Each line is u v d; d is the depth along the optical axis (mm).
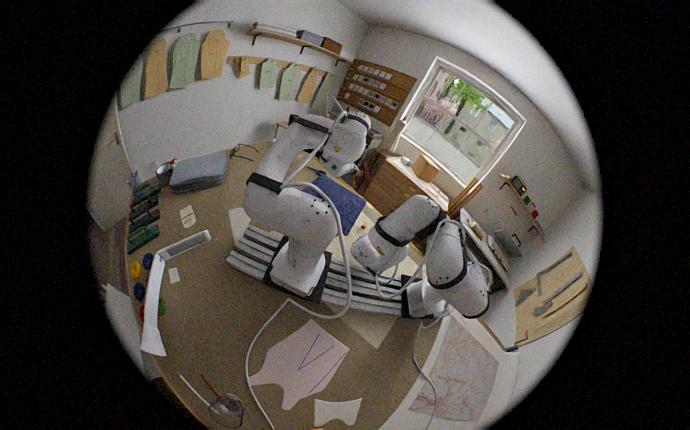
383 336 385
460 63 888
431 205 270
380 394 229
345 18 933
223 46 509
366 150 2075
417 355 351
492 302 1167
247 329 271
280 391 178
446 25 450
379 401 208
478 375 250
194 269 292
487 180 1397
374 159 2463
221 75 812
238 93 1160
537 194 857
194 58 379
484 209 1550
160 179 333
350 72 1905
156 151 701
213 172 470
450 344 396
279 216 199
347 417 151
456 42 648
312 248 234
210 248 360
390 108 1830
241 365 192
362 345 349
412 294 455
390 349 356
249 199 193
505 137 1066
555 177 540
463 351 371
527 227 1074
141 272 150
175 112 666
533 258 862
